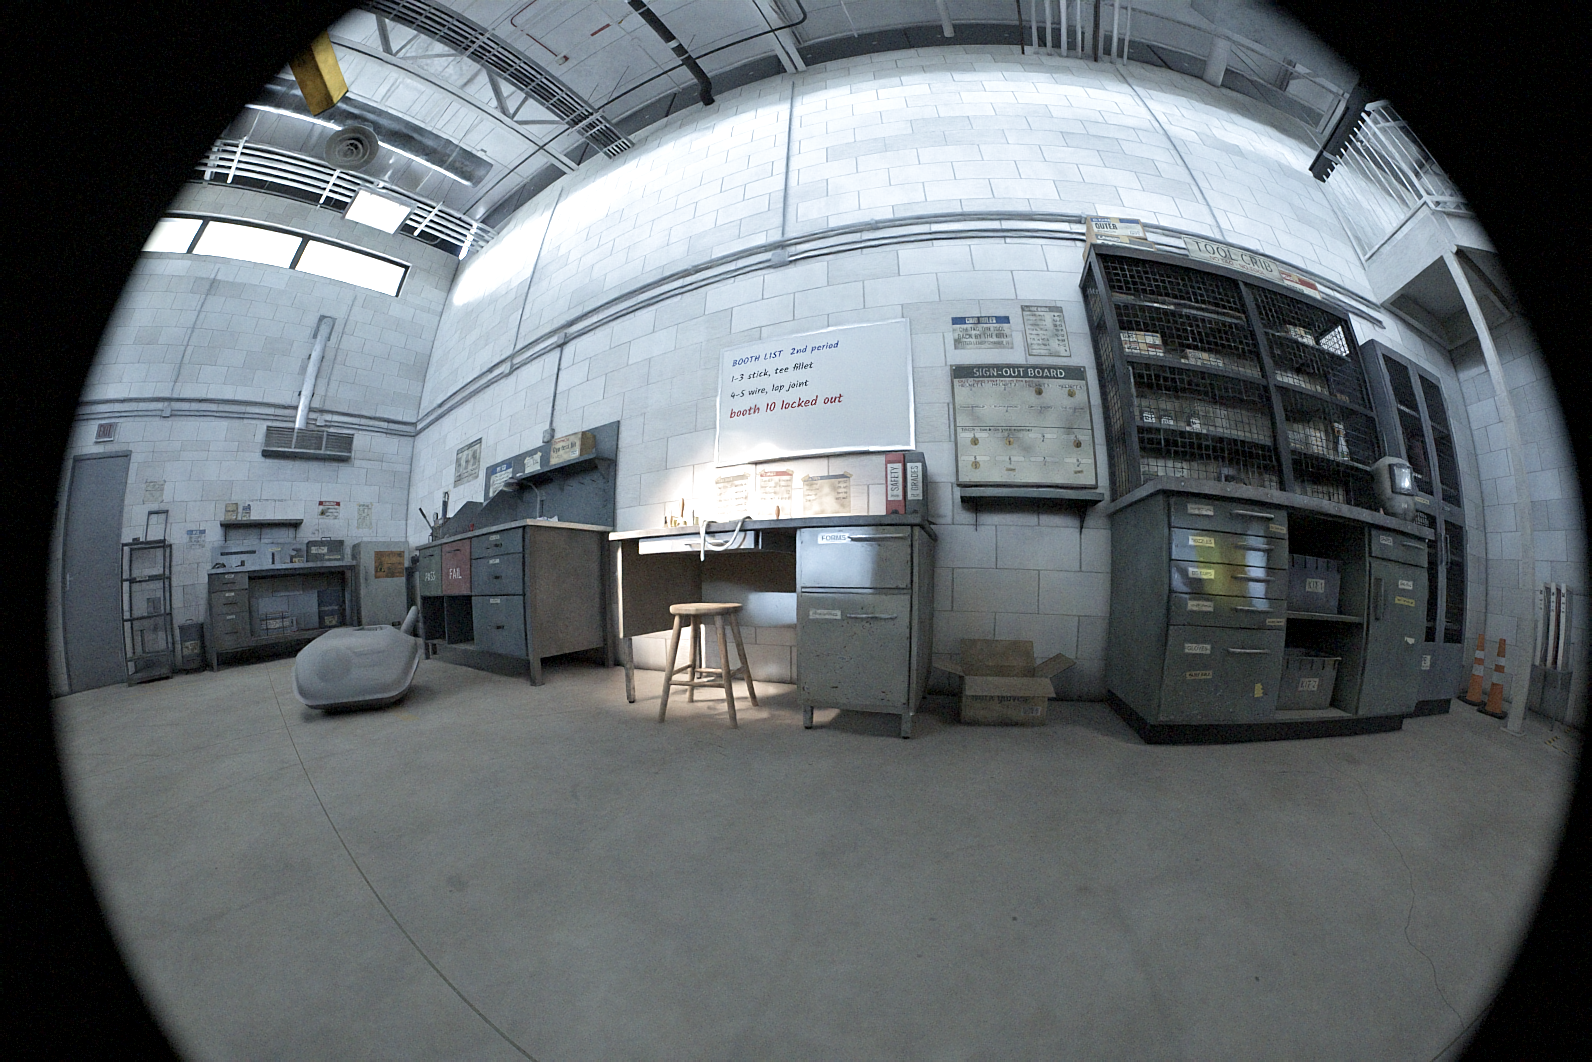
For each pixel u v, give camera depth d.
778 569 2.287
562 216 2.743
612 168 2.513
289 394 1.951
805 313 2.131
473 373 3.236
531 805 0.936
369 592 3.187
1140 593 1.419
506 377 3.029
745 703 1.987
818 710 1.892
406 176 1.862
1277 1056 0.154
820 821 0.984
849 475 2.154
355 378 2.737
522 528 2.055
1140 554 1.411
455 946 0.431
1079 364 1.718
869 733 1.599
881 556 1.449
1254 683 1.080
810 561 1.529
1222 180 1.046
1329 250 0.802
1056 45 1.075
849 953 0.566
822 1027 0.423
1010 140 1.537
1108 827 0.841
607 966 0.492
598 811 0.960
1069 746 1.366
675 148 2.283
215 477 1.287
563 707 1.794
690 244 2.318
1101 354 1.661
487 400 3.139
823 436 2.166
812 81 1.826
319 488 2.654
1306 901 0.381
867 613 1.483
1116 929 0.524
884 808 1.042
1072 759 1.255
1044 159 1.507
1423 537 0.640
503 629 2.186
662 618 2.127
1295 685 1.091
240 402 1.337
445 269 3.333
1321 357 1.004
